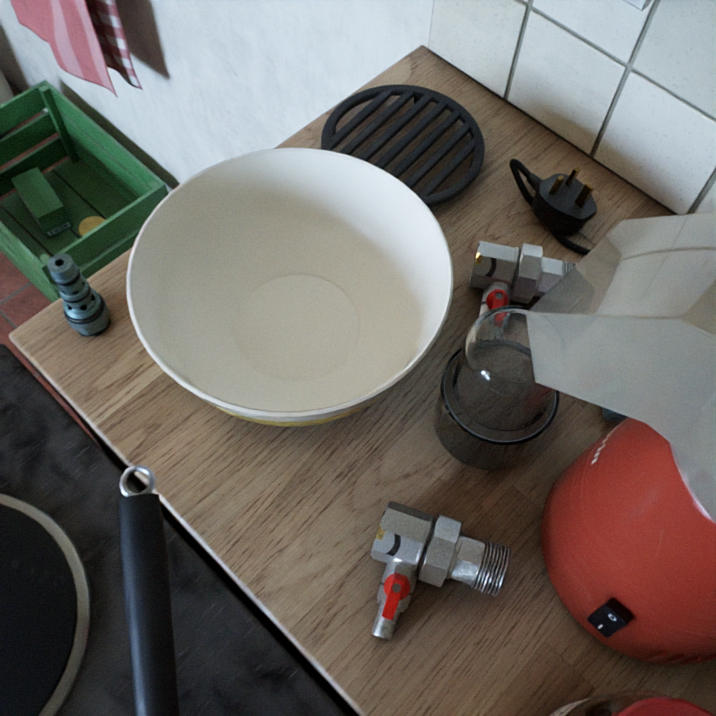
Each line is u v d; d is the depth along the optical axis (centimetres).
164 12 113.6
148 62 129.3
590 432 57.4
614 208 67.9
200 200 58.2
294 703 48.0
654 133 63.5
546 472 55.8
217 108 121.6
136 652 39.5
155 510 42.2
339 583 51.5
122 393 57.7
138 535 41.3
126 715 47.4
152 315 54.3
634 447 40.3
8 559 50.9
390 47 81.8
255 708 47.8
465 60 73.8
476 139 69.1
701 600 39.2
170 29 115.8
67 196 180.1
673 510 36.5
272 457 55.6
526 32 66.4
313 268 62.6
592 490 44.5
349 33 85.3
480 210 67.3
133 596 40.3
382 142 68.6
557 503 49.9
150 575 40.7
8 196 179.5
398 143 68.6
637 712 35.3
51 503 53.6
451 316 61.9
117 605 50.5
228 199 59.8
